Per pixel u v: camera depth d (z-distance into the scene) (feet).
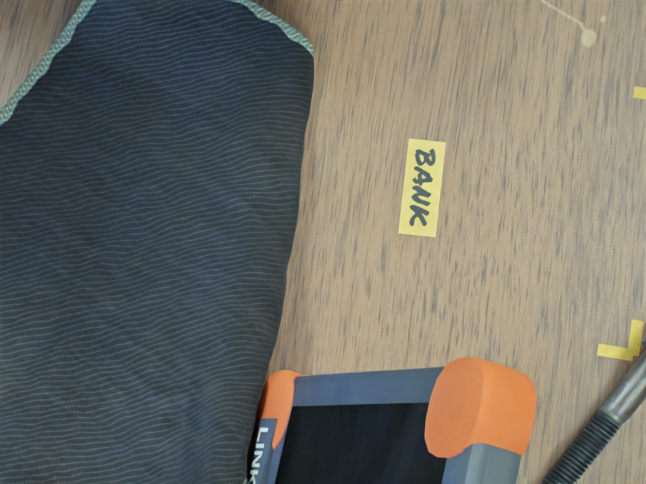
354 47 1.993
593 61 1.977
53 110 1.986
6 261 1.947
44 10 2.019
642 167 1.947
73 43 1.999
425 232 1.940
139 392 1.901
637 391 1.852
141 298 1.923
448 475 1.459
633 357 1.899
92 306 1.930
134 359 1.910
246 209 1.905
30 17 2.018
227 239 1.900
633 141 1.954
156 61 1.992
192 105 1.970
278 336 1.921
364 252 1.938
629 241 1.929
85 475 1.890
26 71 2.003
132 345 1.913
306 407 1.746
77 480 1.889
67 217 1.956
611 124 1.960
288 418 1.778
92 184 1.962
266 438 1.796
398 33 1.995
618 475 1.871
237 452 1.792
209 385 1.844
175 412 1.872
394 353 1.911
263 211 1.905
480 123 1.966
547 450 1.880
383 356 1.911
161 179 1.951
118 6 1.987
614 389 1.866
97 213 1.954
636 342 1.902
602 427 1.849
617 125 1.959
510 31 1.990
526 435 1.461
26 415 1.907
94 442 1.897
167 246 1.927
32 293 1.938
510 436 1.454
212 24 1.985
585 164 1.951
